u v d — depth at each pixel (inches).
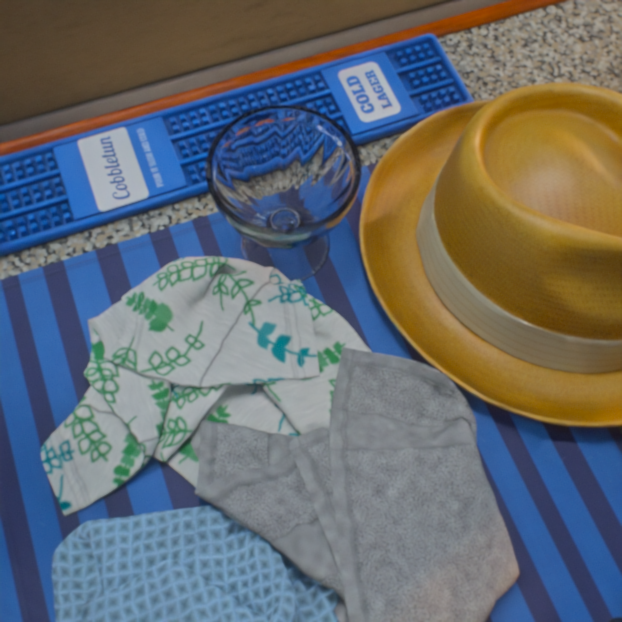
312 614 16.91
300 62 24.47
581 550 18.32
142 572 16.93
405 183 22.47
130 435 19.07
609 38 25.36
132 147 22.61
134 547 17.09
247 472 17.31
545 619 17.65
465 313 20.10
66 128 23.18
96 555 17.00
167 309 19.91
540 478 19.04
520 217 16.98
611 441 19.48
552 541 18.40
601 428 19.62
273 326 19.61
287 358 19.51
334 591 17.09
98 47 66.01
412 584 16.17
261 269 20.16
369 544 16.61
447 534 17.08
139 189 21.99
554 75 24.64
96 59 67.13
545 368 19.90
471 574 16.79
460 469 17.59
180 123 23.28
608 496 18.88
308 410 18.99
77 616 16.97
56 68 66.35
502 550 17.40
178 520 17.39
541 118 19.04
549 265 17.19
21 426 19.33
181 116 23.15
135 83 71.52
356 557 16.46
